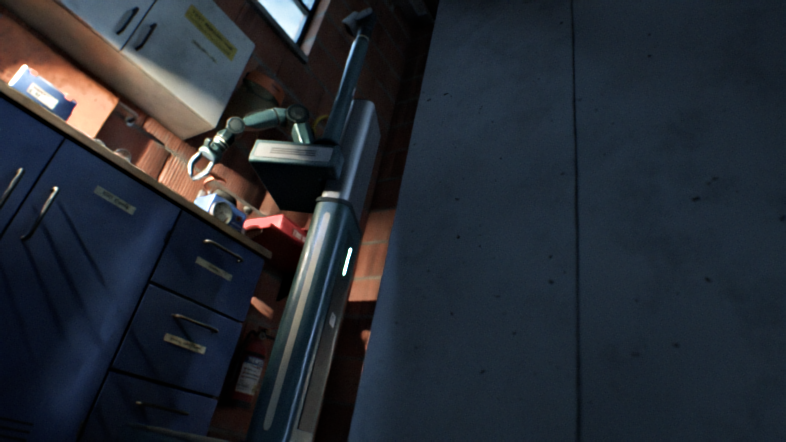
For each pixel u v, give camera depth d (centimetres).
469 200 34.9
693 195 26.1
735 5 30.8
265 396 100.1
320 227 120.4
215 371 144.6
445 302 31.5
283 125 166.8
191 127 182.2
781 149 24.7
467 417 26.6
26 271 104.5
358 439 29.7
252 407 206.9
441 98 42.9
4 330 99.4
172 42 166.9
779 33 28.1
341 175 129.8
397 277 34.8
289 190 136.9
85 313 114.4
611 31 35.8
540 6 42.0
